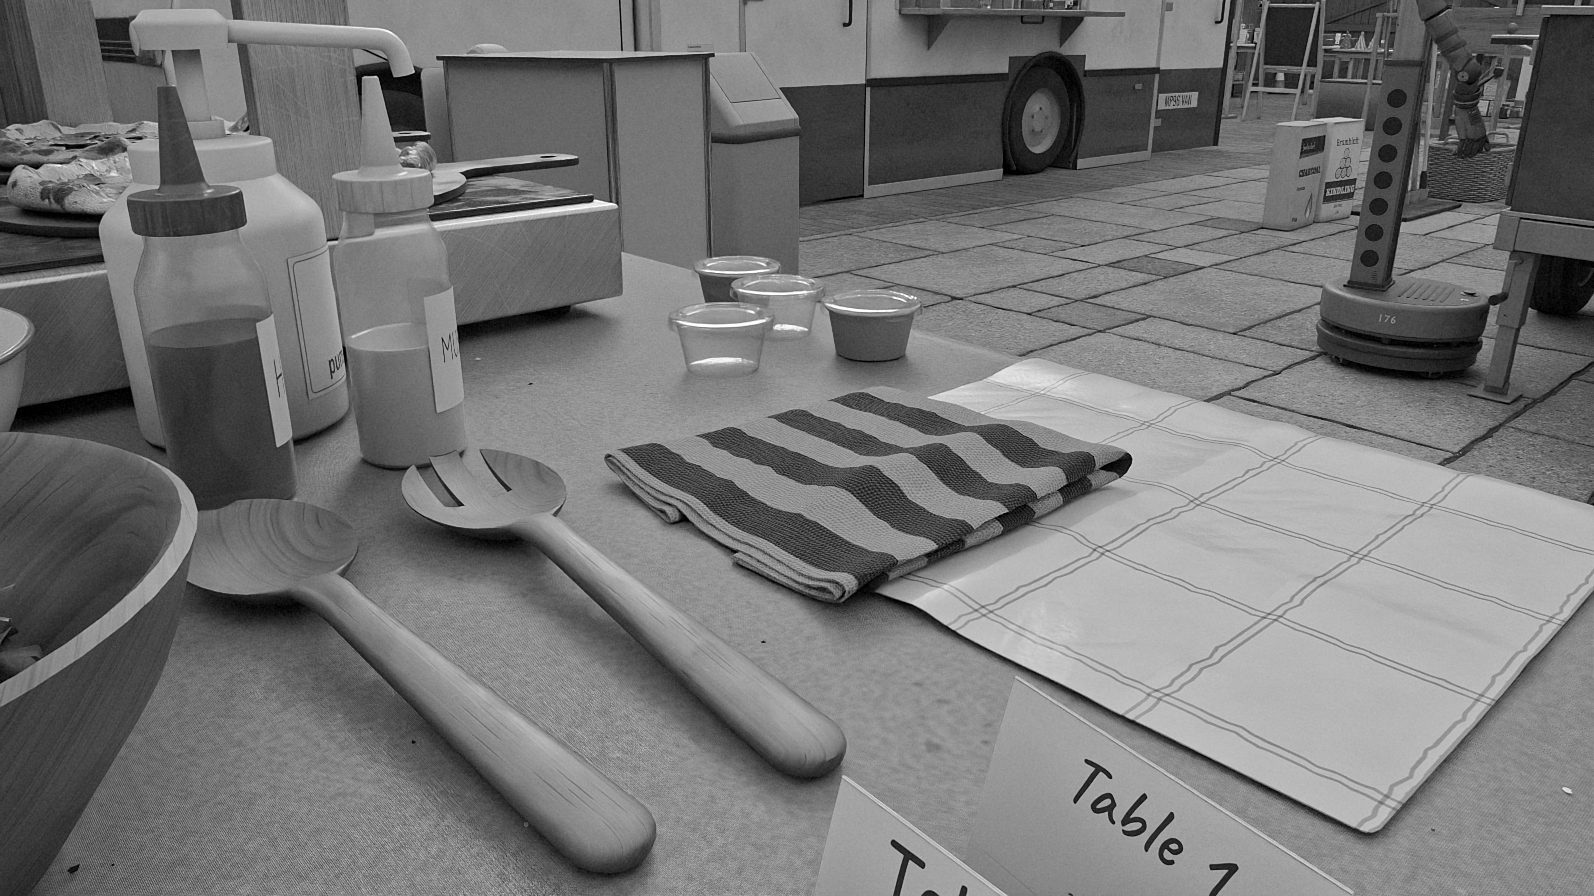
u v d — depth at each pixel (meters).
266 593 0.400
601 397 0.650
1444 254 4.901
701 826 0.305
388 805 0.312
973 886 0.213
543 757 0.313
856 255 4.795
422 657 0.355
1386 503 0.504
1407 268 4.614
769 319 0.818
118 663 0.240
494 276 0.756
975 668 0.380
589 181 2.325
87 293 0.597
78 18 1.112
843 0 5.804
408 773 0.326
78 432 0.593
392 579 0.439
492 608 0.417
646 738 0.342
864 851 0.235
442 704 0.334
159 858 0.291
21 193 0.683
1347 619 0.405
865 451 0.536
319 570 0.431
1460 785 0.321
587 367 0.705
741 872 0.289
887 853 0.230
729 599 0.425
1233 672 0.372
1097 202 6.218
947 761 0.332
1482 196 6.324
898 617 0.412
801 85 5.767
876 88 6.124
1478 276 4.480
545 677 0.374
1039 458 0.514
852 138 6.103
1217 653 0.384
